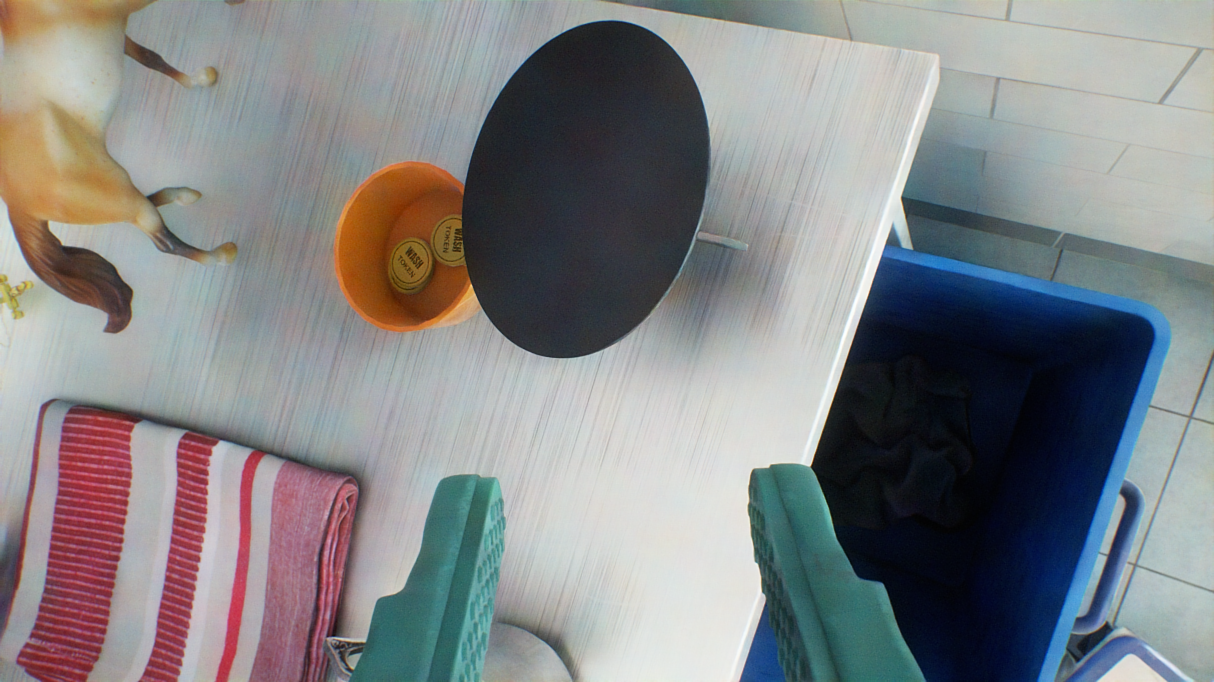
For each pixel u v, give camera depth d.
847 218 0.364
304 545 0.436
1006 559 0.910
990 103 0.658
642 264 0.302
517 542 0.417
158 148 0.515
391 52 0.454
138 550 0.496
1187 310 1.081
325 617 0.442
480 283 0.326
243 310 0.486
